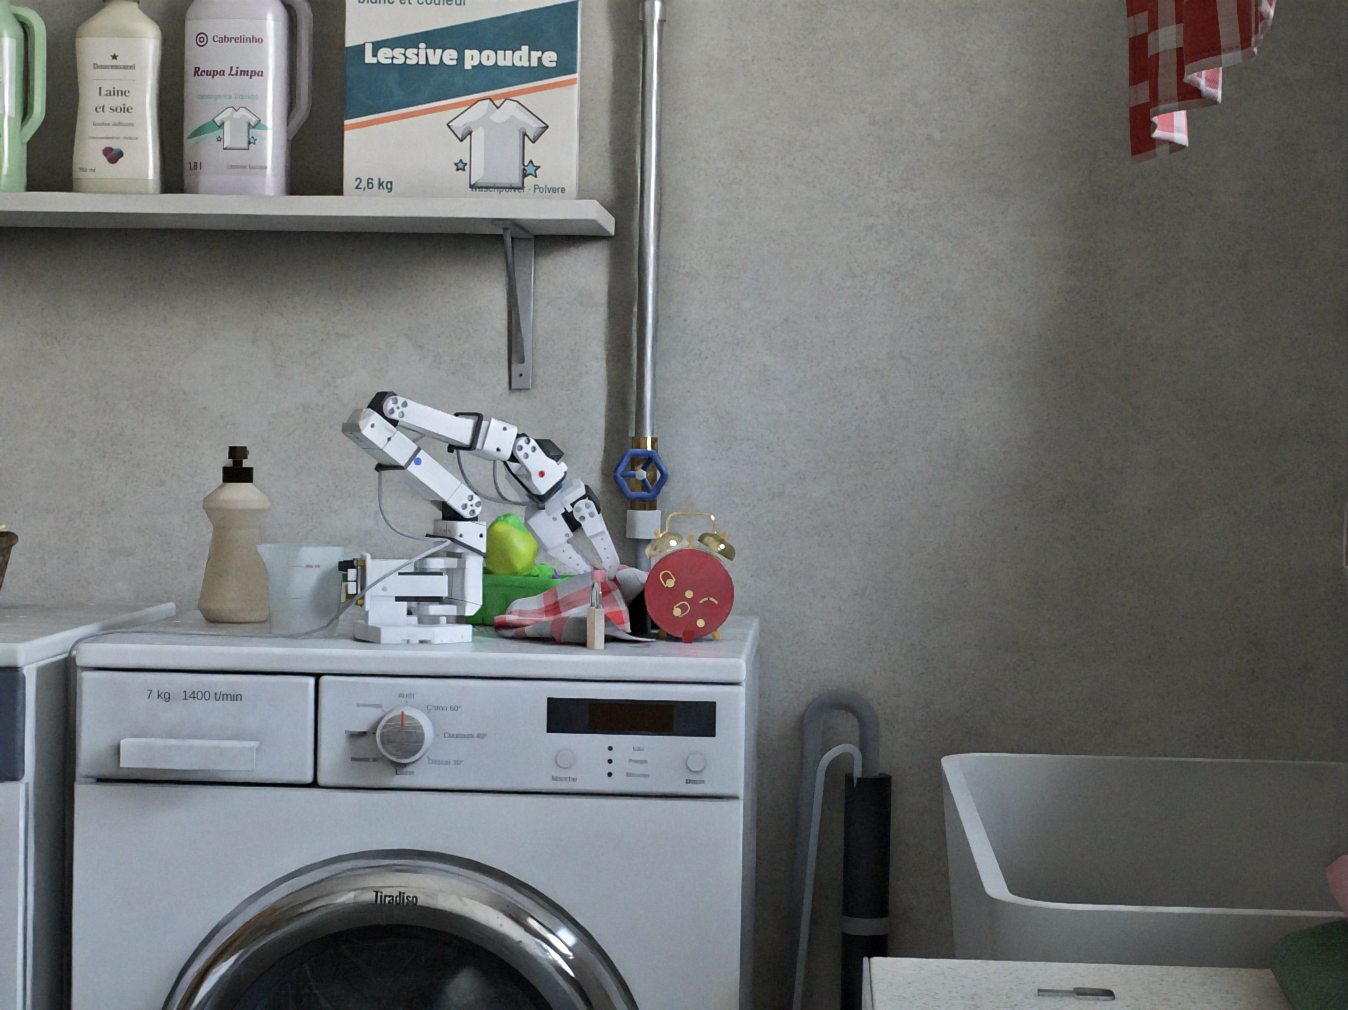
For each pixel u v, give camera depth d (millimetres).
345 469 3012
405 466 2482
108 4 2869
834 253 2973
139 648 2421
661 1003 2406
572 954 2369
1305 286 2945
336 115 3000
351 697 2409
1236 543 2959
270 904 2385
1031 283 2962
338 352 3008
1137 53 1334
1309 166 2941
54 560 3033
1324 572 2954
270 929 2376
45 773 2483
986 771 2306
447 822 2411
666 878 2402
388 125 2798
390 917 2373
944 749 2984
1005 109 2958
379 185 2800
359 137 2798
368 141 2798
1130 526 2964
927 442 2974
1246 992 1451
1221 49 1052
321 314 3008
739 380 2984
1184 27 1069
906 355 2972
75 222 2933
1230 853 2292
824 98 2968
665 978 2405
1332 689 2958
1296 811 2291
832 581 2985
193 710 2417
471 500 2518
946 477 2974
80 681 2423
